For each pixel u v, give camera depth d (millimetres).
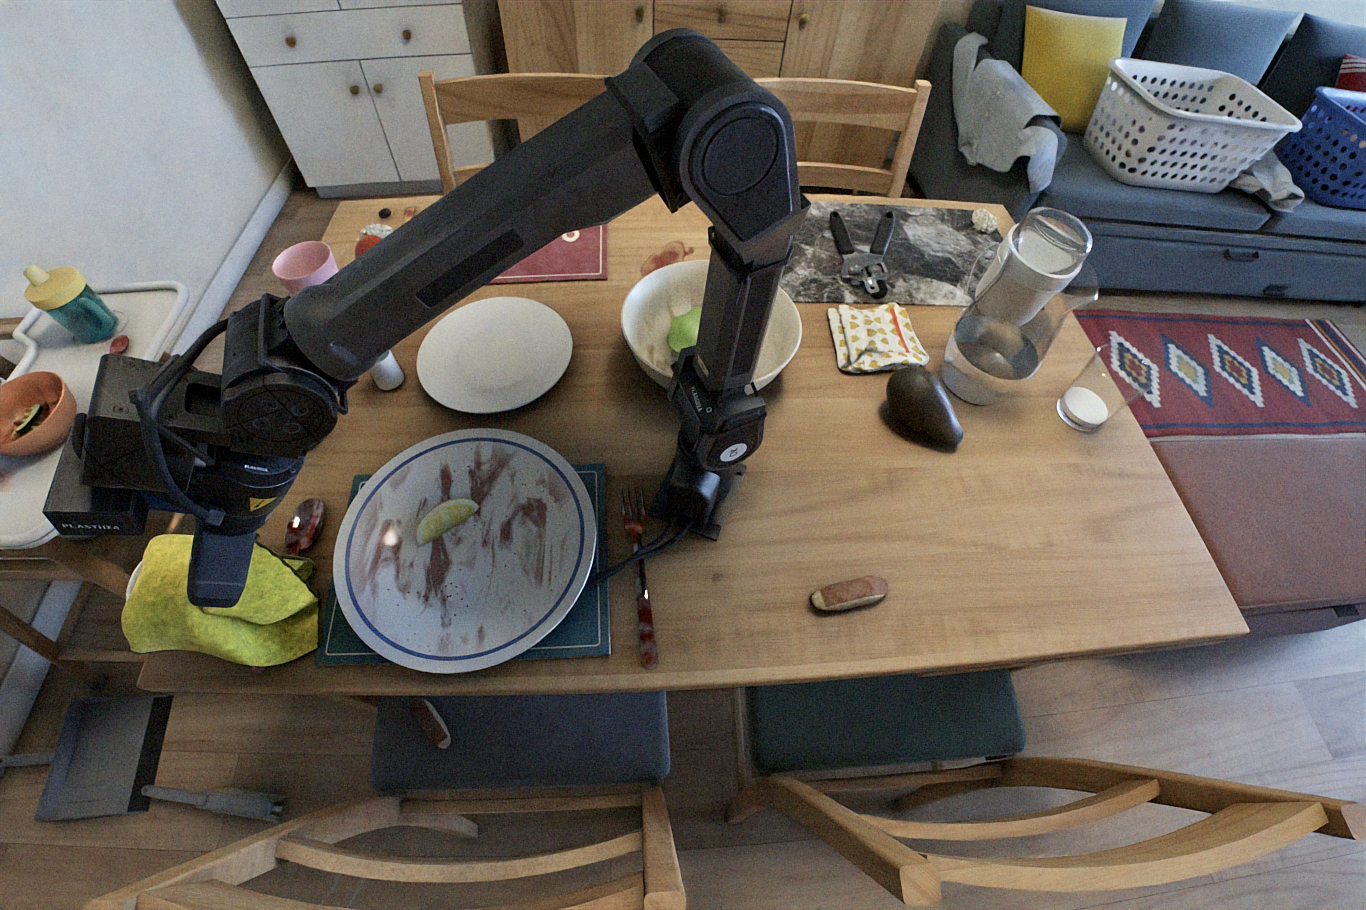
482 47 1820
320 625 522
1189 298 2033
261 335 269
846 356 729
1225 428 1671
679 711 1192
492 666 517
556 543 567
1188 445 1134
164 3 1470
